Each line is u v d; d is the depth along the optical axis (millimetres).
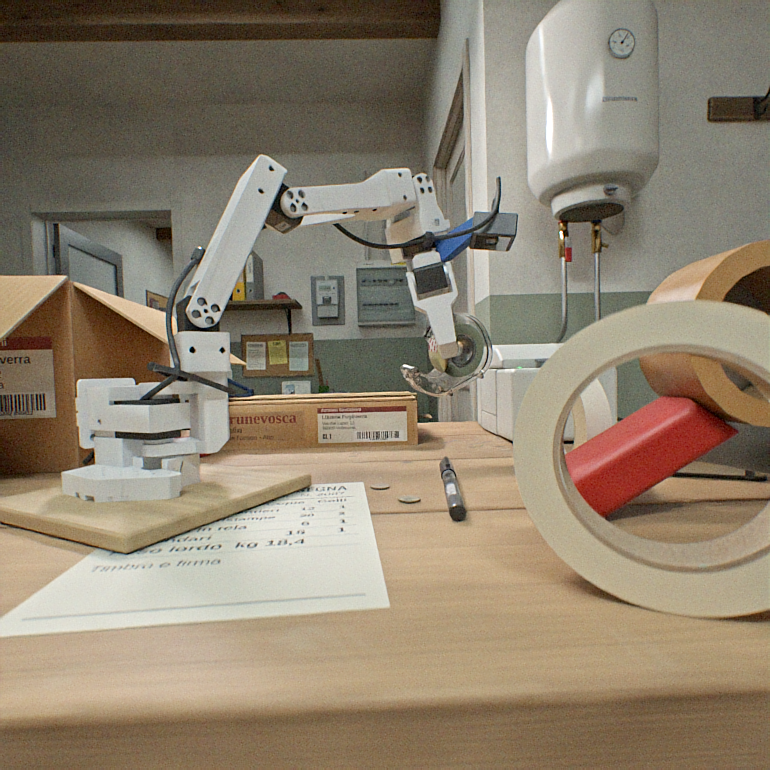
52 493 335
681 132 1529
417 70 2930
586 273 1535
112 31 2322
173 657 153
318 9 2298
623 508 299
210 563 229
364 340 3316
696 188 1536
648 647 151
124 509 288
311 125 3258
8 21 2259
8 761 129
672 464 268
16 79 2907
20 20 2260
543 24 1257
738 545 170
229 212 365
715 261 262
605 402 318
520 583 199
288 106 3249
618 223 1533
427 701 132
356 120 3265
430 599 187
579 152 1201
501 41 1504
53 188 3223
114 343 560
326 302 3211
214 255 340
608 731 133
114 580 212
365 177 3247
